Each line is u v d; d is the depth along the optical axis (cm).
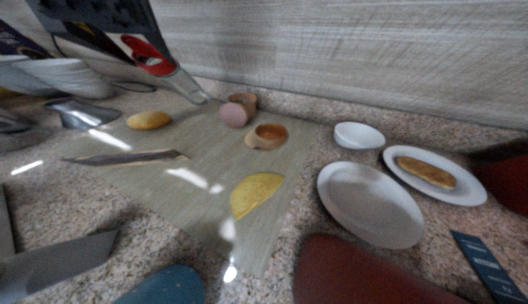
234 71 33.7
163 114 31.0
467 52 16.4
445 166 24.3
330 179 22.1
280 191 20.4
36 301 11.7
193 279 12.3
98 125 32.5
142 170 22.7
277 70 28.7
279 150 27.4
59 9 10.6
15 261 9.5
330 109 30.8
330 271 9.0
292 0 18.3
